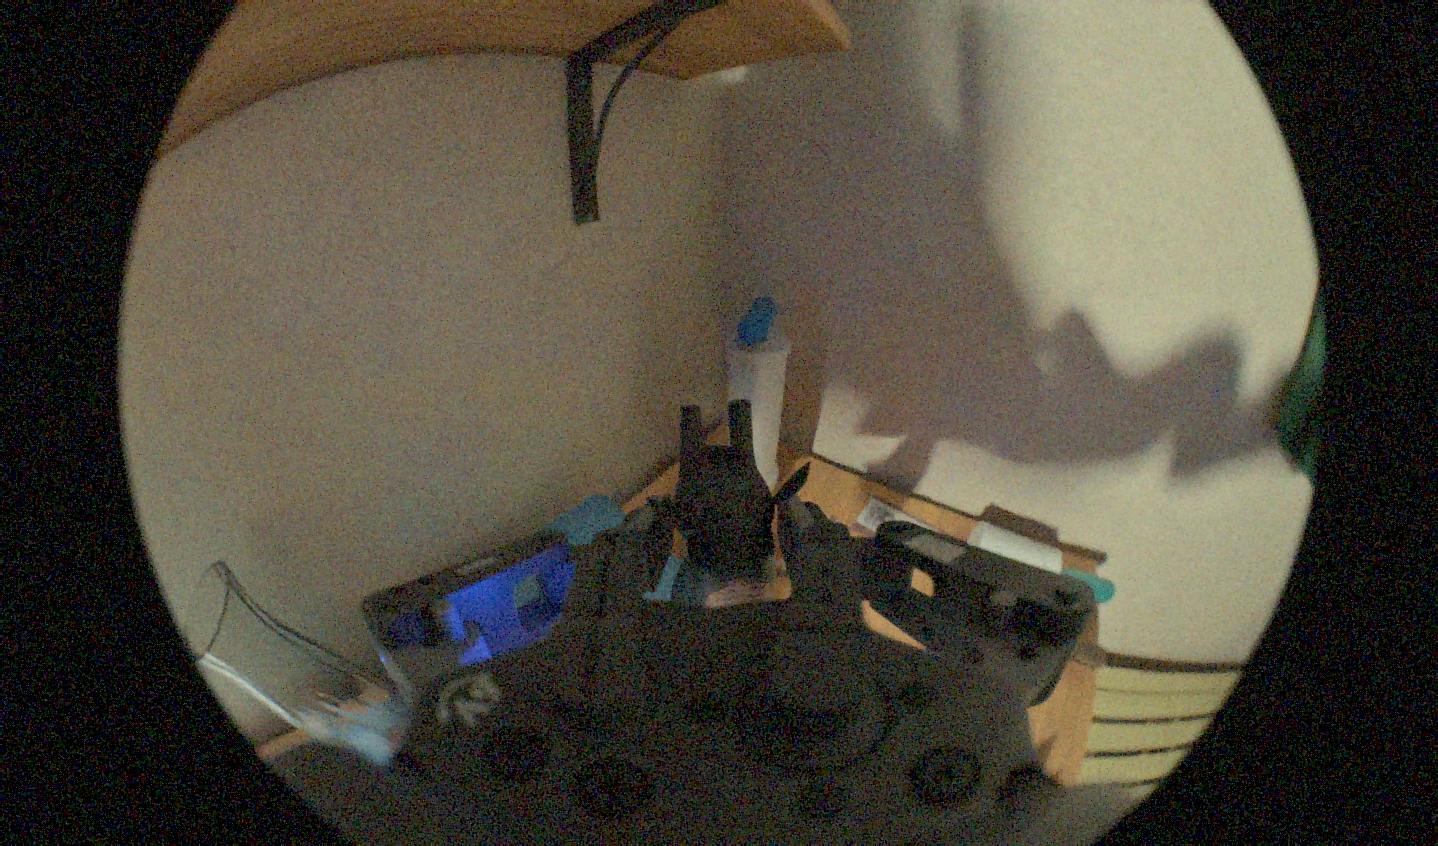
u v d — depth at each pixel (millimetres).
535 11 96
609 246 268
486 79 134
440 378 180
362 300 123
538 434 260
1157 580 120
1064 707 78
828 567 53
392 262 134
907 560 62
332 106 62
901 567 67
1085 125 115
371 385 138
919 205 243
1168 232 92
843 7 185
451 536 200
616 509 263
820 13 125
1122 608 160
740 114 302
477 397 207
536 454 262
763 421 307
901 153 232
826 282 331
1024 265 203
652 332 341
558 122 190
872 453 374
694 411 118
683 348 389
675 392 400
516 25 103
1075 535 220
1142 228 112
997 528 231
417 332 160
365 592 127
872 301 308
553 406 267
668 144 278
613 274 281
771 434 320
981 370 261
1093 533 202
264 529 59
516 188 187
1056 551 187
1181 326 102
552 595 69
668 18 129
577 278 253
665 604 54
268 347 71
